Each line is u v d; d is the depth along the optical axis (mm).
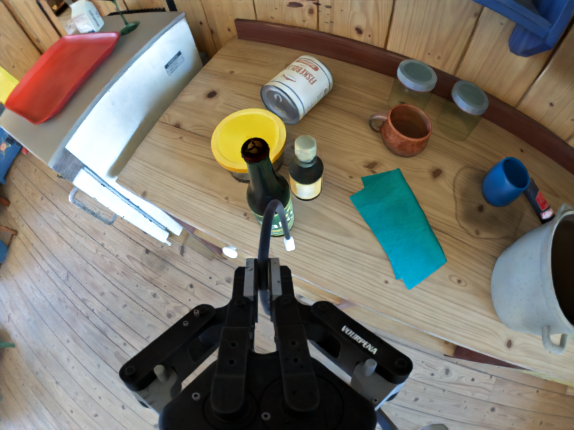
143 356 103
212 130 584
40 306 1333
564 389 866
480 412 953
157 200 534
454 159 514
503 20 329
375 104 577
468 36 414
